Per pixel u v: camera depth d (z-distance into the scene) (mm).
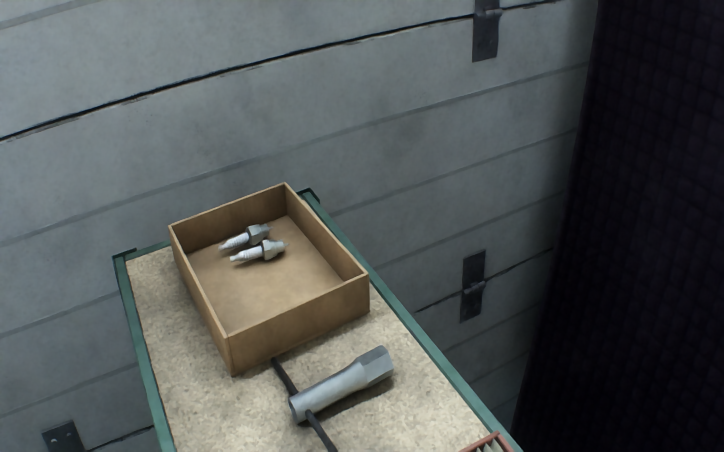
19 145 765
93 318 921
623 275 1065
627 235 1046
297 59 924
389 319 666
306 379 602
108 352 957
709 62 840
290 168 994
